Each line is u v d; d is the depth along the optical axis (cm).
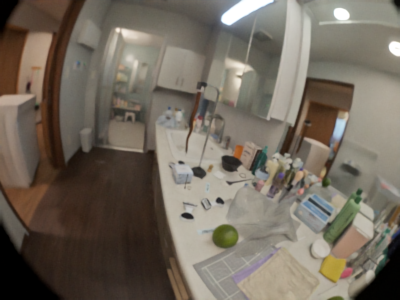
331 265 12.4
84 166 121.6
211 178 59.8
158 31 159.2
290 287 11.4
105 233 63.5
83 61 114.3
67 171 98.2
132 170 155.2
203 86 47.9
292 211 43.1
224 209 41.8
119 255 52.0
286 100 61.4
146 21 147.1
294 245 25.9
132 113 331.8
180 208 38.1
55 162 88.0
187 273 17.7
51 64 61.6
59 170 91.1
